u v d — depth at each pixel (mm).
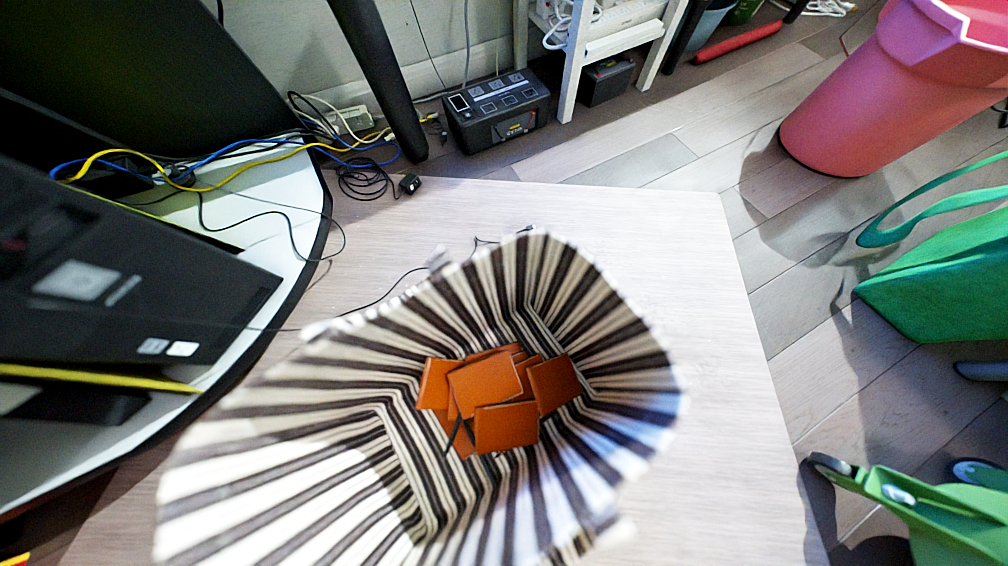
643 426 264
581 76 895
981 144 799
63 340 303
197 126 581
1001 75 501
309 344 248
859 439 511
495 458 486
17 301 247
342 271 626
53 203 251
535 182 737
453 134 788
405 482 464
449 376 445
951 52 505
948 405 536
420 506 458
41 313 286
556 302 451
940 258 564
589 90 816
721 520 459
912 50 547
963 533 362
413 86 830
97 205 291
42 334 291
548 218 689
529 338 569
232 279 423
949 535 356
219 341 439
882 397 539
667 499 468
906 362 565
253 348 467
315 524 297
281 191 590
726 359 559
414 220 682
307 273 526
